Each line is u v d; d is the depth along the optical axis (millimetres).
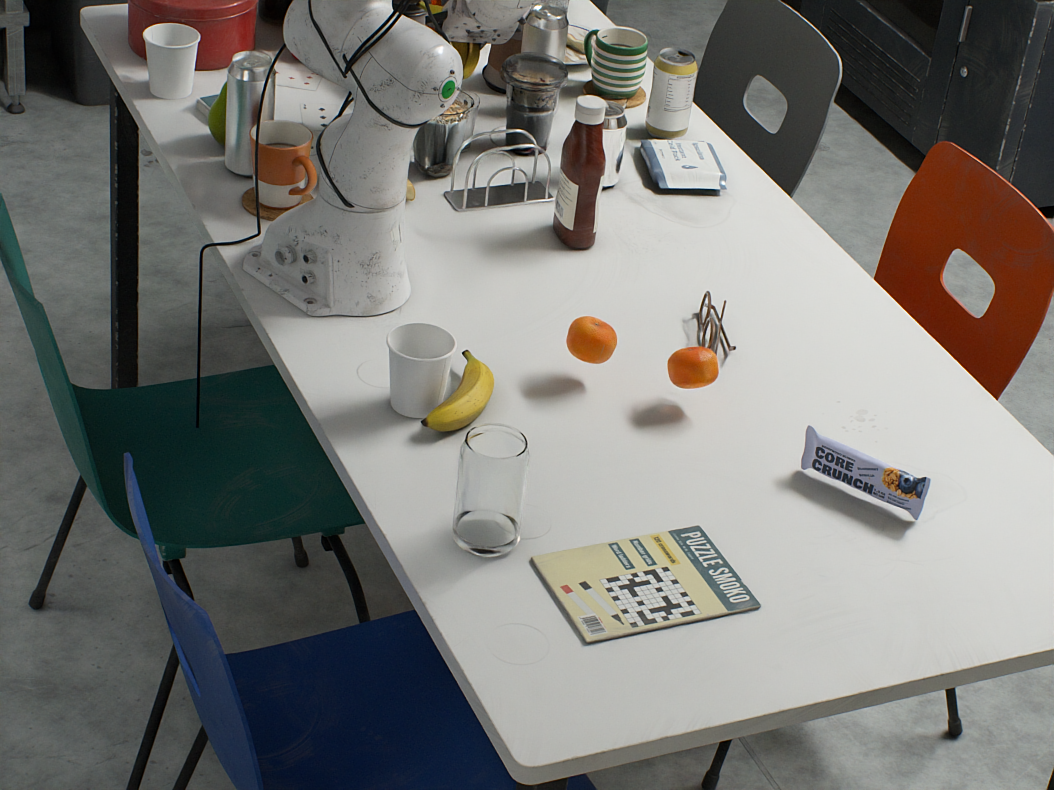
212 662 2123
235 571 3425
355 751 2494
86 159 4504
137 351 3699
